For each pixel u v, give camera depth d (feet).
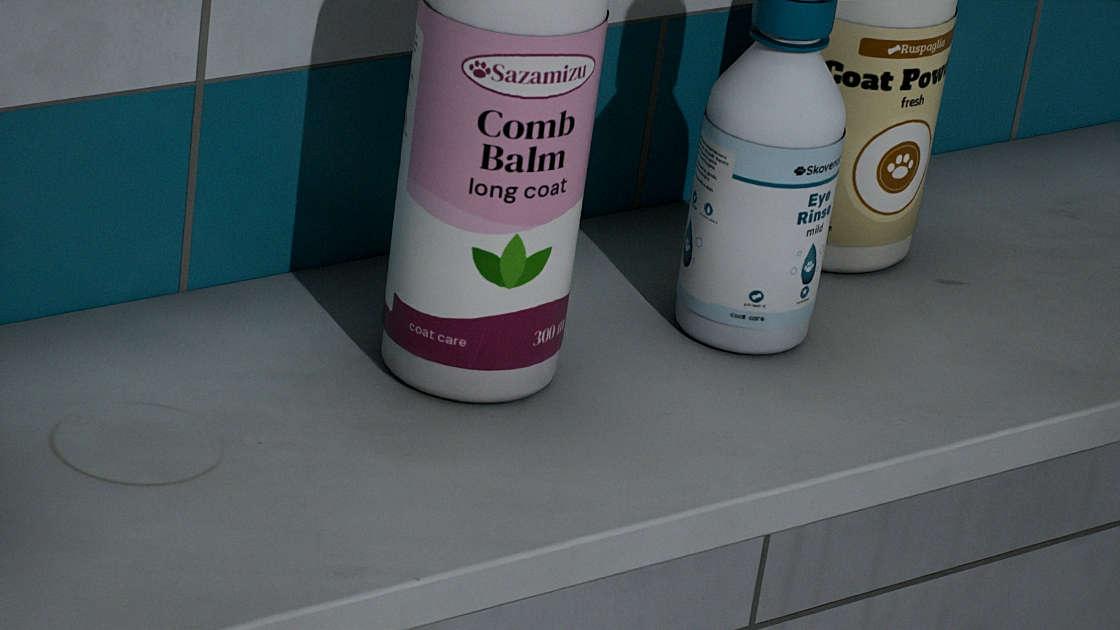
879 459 3.426
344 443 3.312
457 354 3.387
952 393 3.596
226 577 3.039
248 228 3.617
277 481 3.221
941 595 4.698
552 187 3.322
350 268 3.704
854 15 3.699
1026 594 4.824
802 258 3.571
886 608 4.632
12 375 3.360
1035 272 3.935
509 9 3.216
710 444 3.410
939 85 3.794
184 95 3.483
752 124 3.492
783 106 3.487
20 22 3.316
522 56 3.236
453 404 3.422
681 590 4.342
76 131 3.418
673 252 3.857
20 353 3.408
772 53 3.498
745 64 3.517
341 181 3.668
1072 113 4.394
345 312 3.596
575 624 4.243
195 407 3.345
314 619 3.014
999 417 3.555
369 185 3.696
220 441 3.283
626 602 4.285
